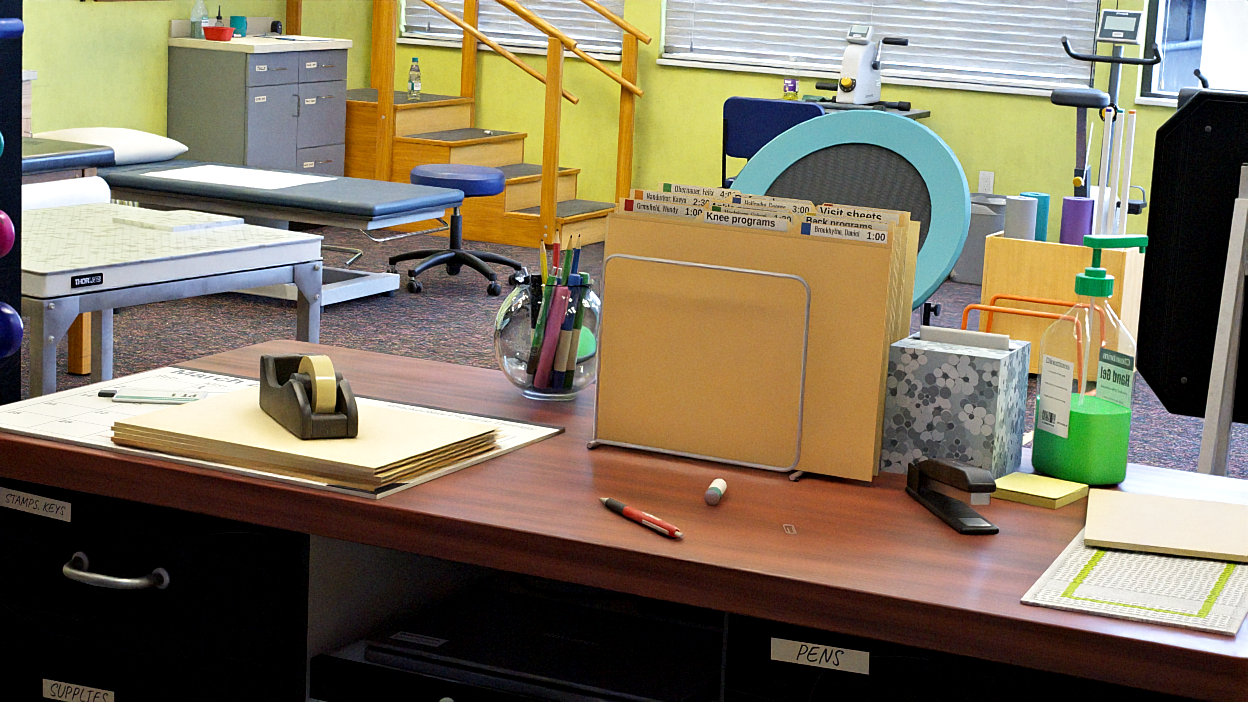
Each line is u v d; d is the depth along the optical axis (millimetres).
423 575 2456
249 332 8825
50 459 2311
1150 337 4552
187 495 2245
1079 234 8790
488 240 11466
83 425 2382
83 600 2355
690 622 2446
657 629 2339
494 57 12296
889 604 1949
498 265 10756
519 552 2096
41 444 2315
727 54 11771
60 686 2383
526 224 11363
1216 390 4378
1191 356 4523
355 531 2168
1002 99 11157
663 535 2097
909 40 11348
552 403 2626
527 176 11583
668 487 2272
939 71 11311
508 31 12286
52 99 10333
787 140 9171
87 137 9783
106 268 5202
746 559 2034
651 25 11885
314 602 2272
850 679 2005
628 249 2395
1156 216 4517
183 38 10998
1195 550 2094
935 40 11289
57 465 2308
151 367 8096
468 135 11840
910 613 1942
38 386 5105
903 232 2409
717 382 2367
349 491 2181
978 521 2171
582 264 10918
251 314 9198
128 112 10816
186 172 9735
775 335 2335
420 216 9476
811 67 11560
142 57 10857
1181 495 2349
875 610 1956
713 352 2366
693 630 2342
